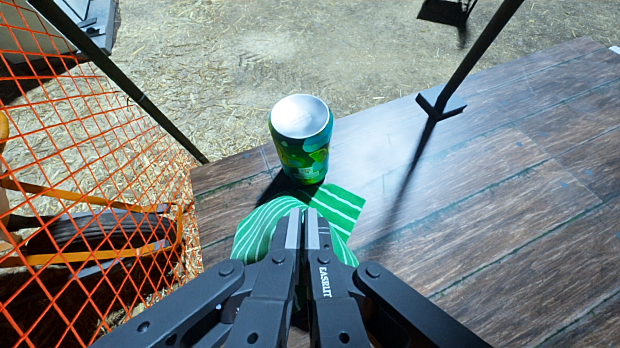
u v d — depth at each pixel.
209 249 0.243
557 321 0.206
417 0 1.970
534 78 0.377
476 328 0.204
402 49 1.602
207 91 1.398
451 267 0.230
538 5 1.893
